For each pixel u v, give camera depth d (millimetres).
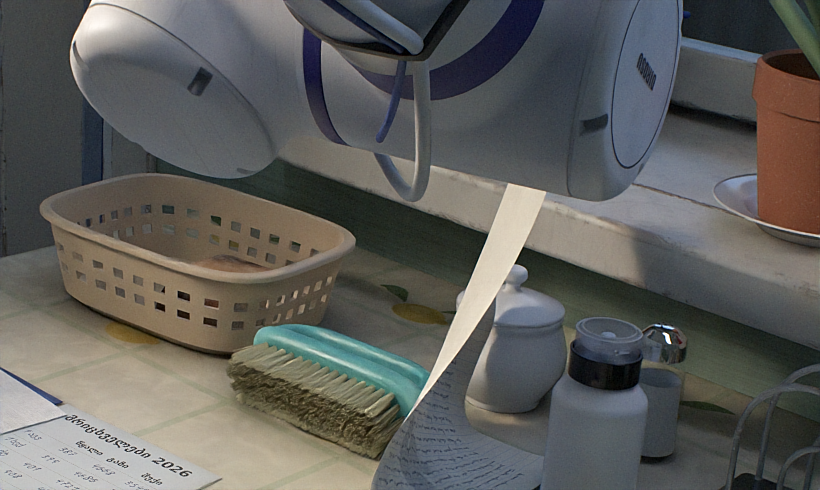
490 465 1090
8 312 1284
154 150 740
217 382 1187
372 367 1099
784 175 1148
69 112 1689
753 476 1093
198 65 663
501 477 1074
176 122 703
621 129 625
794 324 1094
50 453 1064
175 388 1173
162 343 1247
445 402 1114
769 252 1139
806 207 1146
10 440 1078
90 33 681
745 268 1112
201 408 1145
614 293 1311
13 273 1363
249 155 701
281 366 1123
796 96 1116
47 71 1652
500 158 636
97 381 1175
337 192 1505
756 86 1154
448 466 1072
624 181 644
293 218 1325
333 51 648
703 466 1111
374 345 1270
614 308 1314
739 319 1123
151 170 1675
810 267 1115
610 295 1314
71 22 1657
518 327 1134
